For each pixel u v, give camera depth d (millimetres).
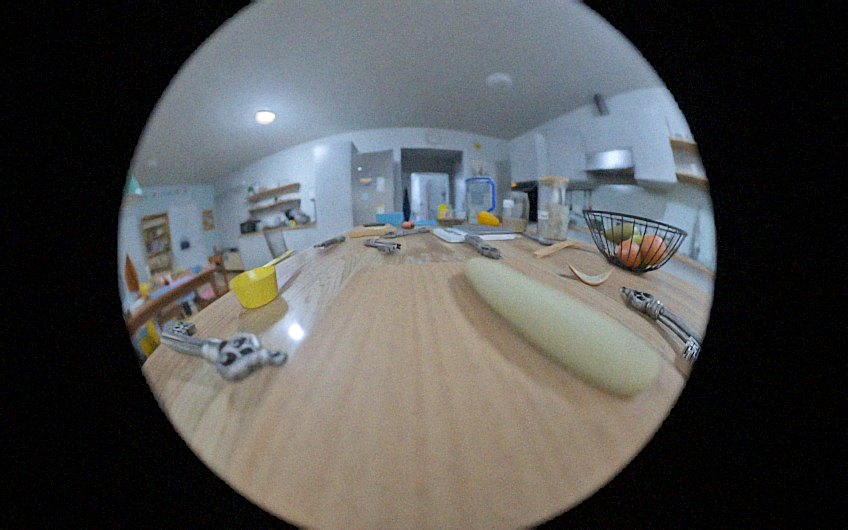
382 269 163
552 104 973
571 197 1435
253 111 751
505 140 2479
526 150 1584
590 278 127
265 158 2024
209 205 1753
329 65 656
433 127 2306
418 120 2056
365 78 976
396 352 61
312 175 2340
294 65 478
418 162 4136
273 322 89
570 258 213
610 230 189
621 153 444
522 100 1139
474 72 883
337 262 244
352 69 799
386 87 1187
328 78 829
